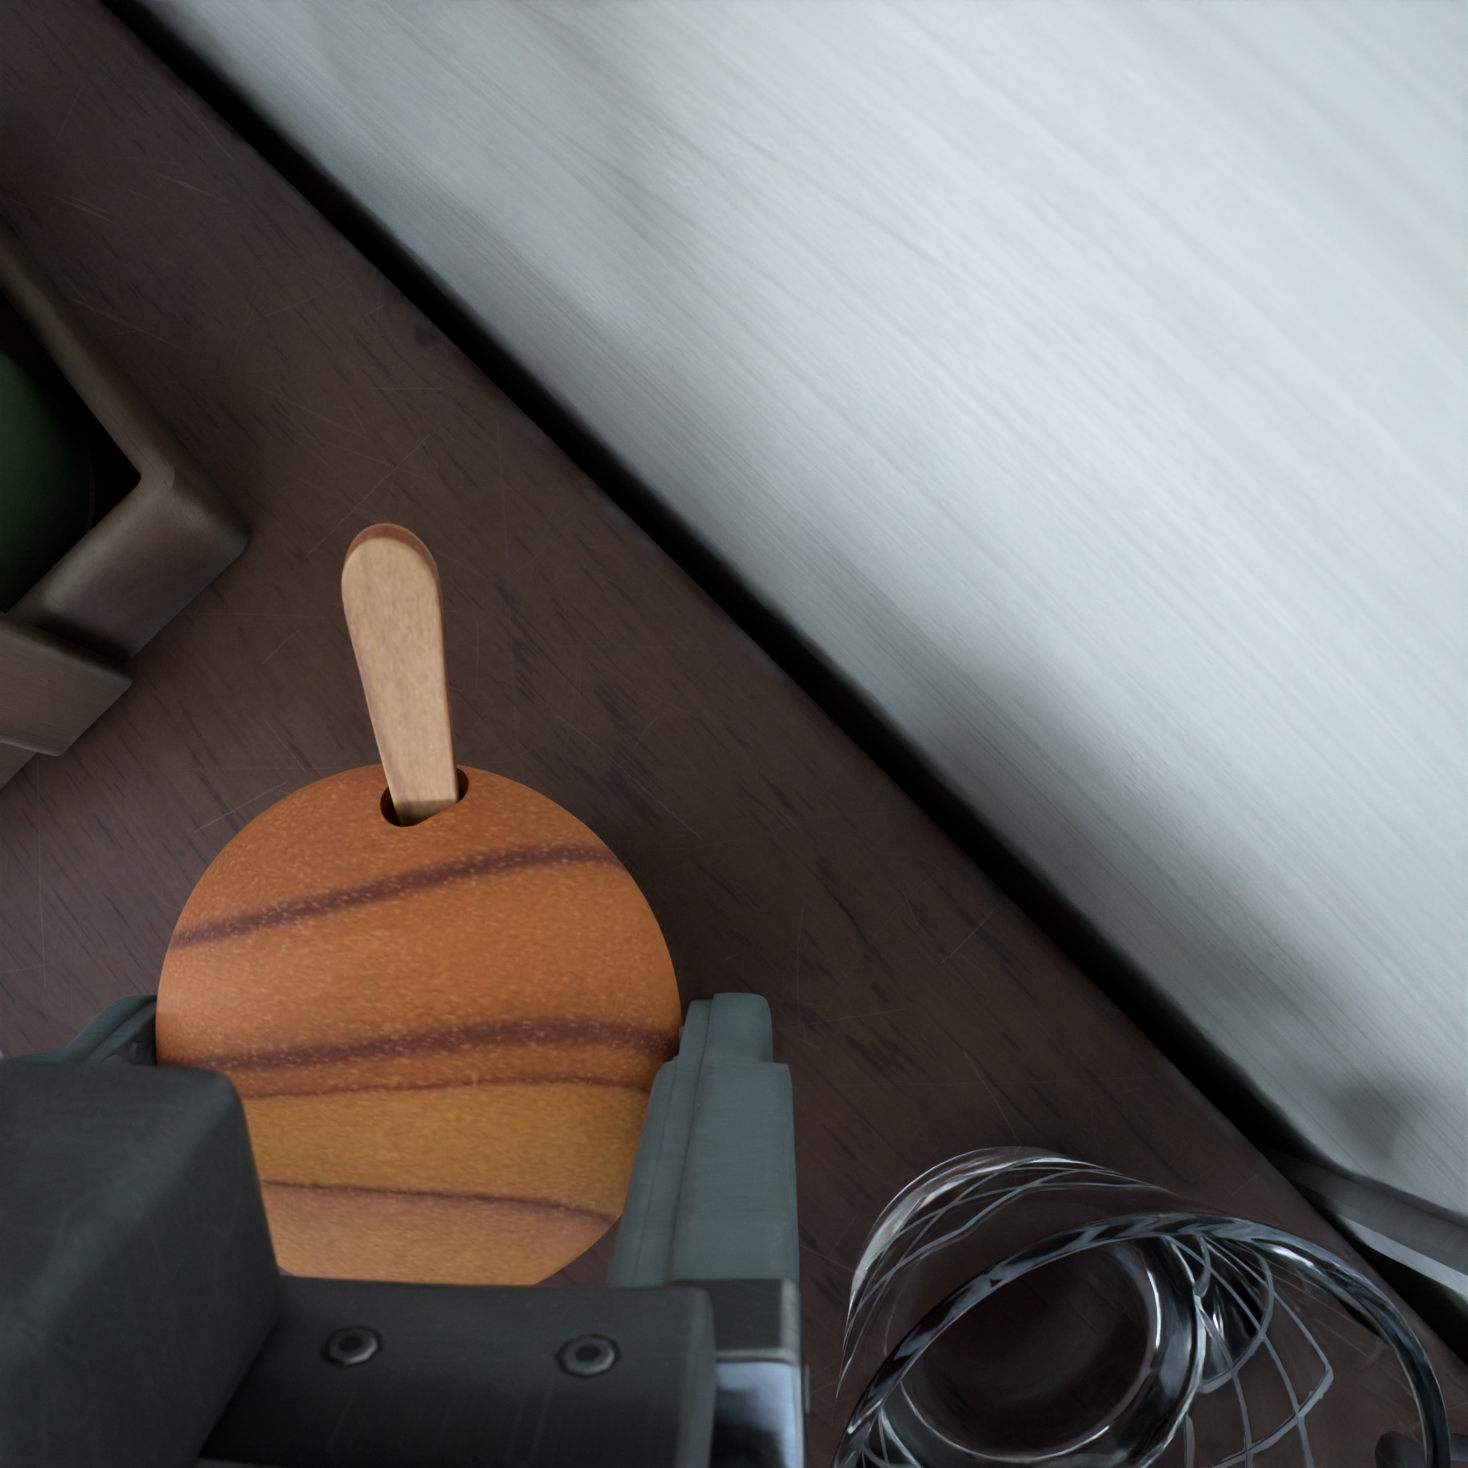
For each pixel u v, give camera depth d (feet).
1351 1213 0.828
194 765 0.911
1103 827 0.689
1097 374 0.335
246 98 1.058
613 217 0.549
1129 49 0.226
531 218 0.652
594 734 0.910
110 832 0.903
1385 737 0.356
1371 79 0.185
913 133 0.312
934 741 0.871
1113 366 0.326
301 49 0.746
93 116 1.016
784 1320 0.319
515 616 0.926
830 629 0.861
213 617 0.930
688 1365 0.265
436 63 0.564
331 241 0.985
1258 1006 0.707
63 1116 0.239
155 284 0.982
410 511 0.942
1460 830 0.357
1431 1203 0.715
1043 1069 0.865
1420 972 0.465
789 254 0.434
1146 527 0.382
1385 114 0.189
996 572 0.520
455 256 0.885
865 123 0.326
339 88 0.752
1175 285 0.276
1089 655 0.507
